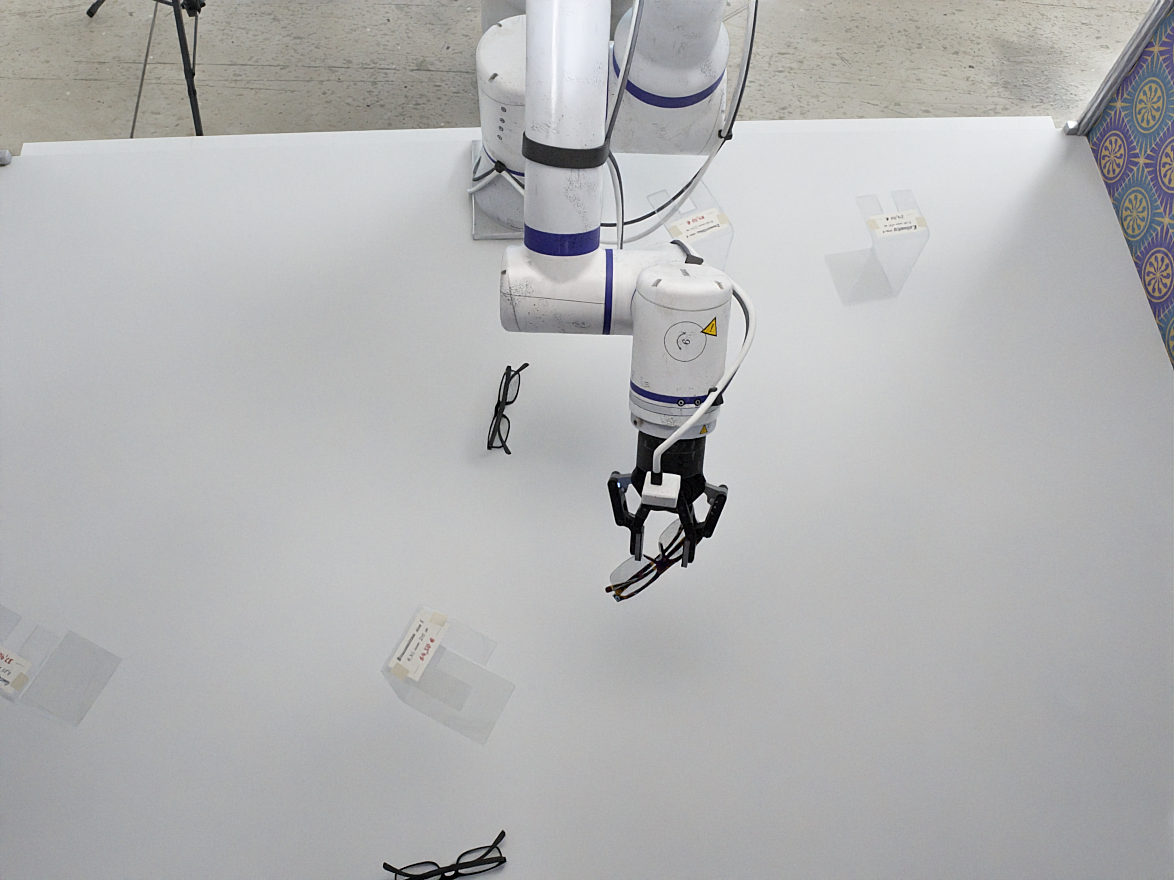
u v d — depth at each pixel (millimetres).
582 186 1073
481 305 1563
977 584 1378
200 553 1370
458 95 2827
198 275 1575
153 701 1279
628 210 1653
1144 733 1291
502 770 1253
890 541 1404
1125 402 1514
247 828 1214
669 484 1053
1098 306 1592
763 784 1253
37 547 1367
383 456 1443
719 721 1287
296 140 1708
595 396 1495
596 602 1354
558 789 1244
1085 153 1738
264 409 1472
